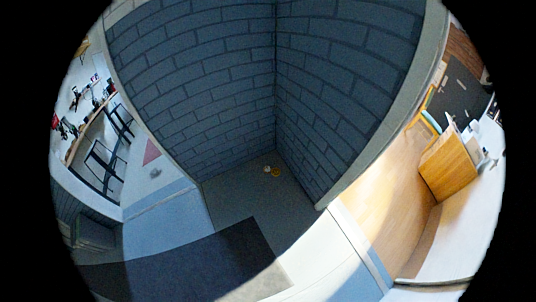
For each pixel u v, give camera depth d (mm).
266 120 861
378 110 260
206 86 491
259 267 645
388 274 507
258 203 897
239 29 352
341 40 235
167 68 321
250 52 467
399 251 596
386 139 261
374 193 918
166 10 123
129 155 1132
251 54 478
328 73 346
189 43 299
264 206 886
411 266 419
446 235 278
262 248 718
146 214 751
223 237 745
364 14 126
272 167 1064
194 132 633
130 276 325
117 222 574
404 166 1070
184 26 228
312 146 635
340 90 346
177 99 449
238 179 1000
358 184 972
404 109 183
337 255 677
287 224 816
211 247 696
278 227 805
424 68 93
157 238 657
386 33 123
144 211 760
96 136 641
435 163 740
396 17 71
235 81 552
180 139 607
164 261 559
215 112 622
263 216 846
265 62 540
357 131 360
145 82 292
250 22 343
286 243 744
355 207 864
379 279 503
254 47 454
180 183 957
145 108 366
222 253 681
